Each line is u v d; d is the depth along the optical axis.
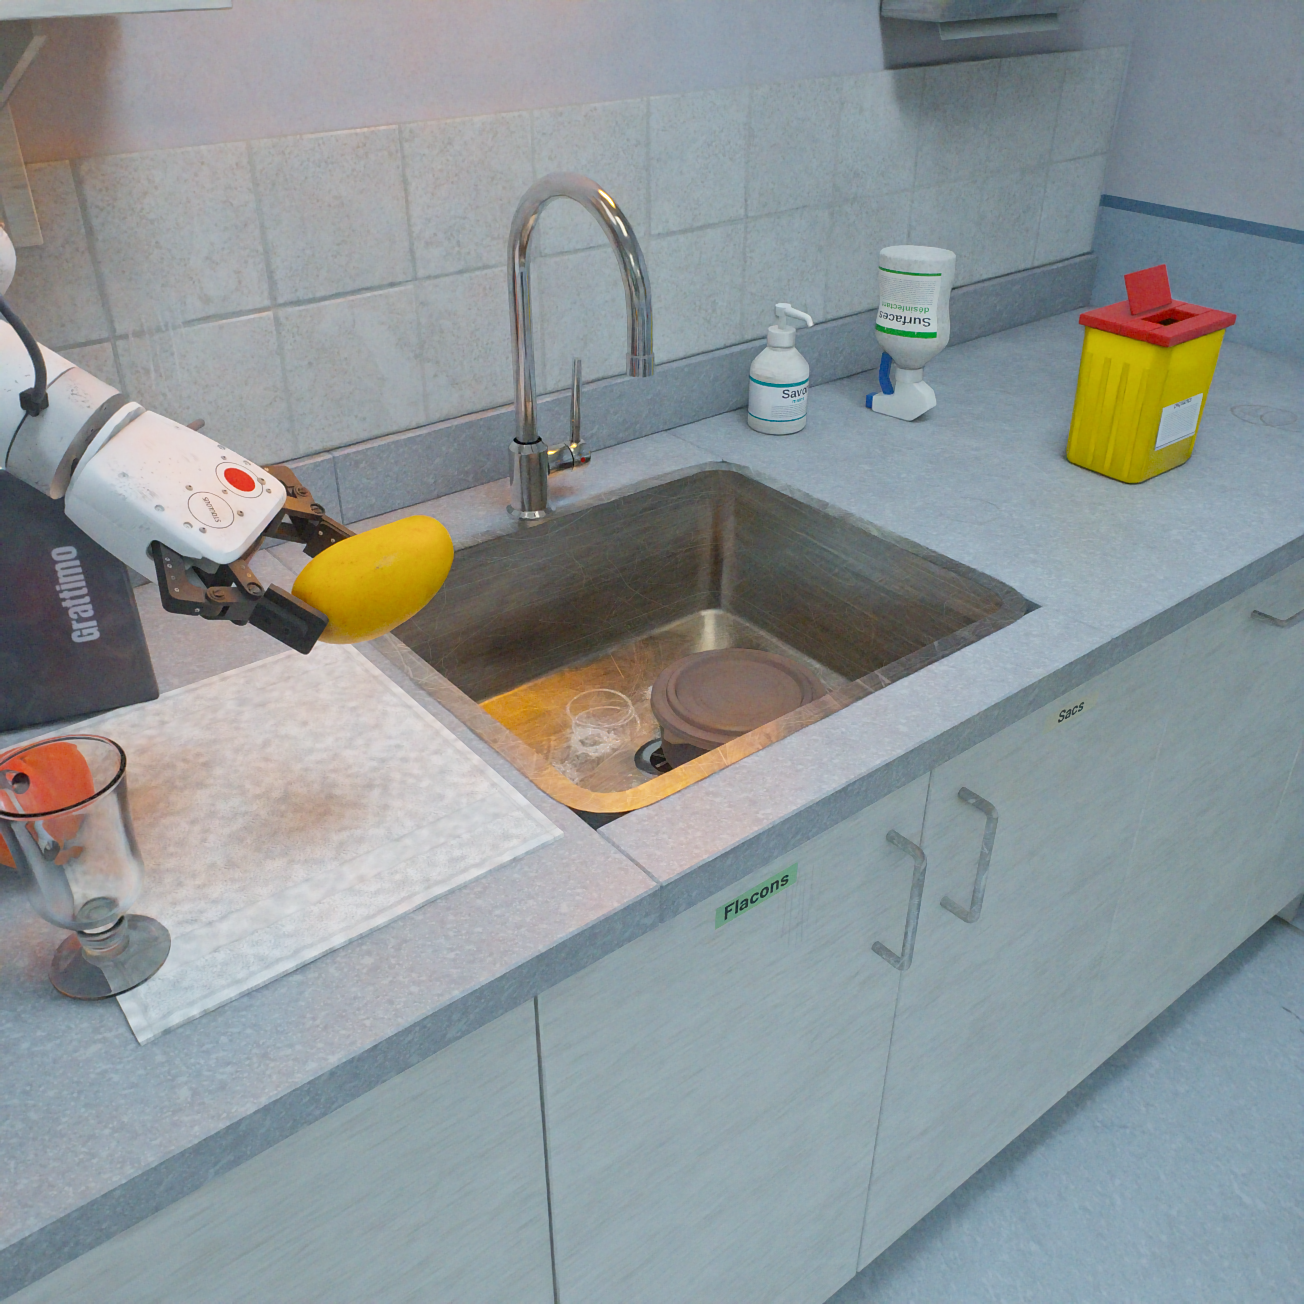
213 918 0.788
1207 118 1.769
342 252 1.179
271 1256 0.760
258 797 0.894
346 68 1.119
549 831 0.864
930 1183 1.435
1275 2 1.651
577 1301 1.024
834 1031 1.118
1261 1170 1.660
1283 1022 1.878
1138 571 1.207
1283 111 1.687
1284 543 1.263
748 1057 1.037
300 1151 0.737
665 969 0.904
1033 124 1.741
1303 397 1.629
